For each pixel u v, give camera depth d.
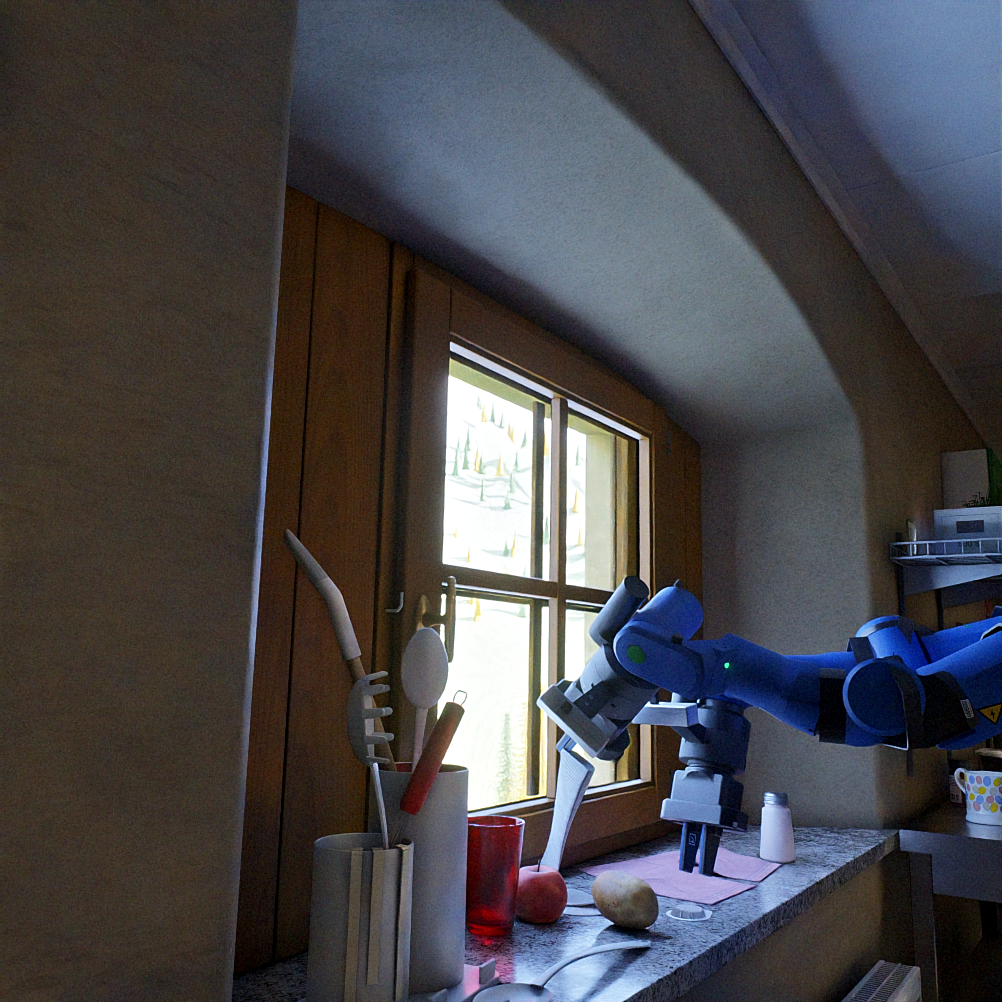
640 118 1.162
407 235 1.224
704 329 1.685
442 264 1.306
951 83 1.571
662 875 1.362
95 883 0.484
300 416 1.060
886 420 2.237
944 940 2.321
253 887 0.952
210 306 0.576
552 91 1.062
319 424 1.084
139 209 0.539
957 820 1.959
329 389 1.102
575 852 1.476
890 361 2.334
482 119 1.067
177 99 0.568
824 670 1.013
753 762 1.943
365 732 0.776
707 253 1.492
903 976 1.571
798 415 1.991
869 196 1.950
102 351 0.512
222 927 0.547
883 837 1.793
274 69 0.638
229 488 0.577
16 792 0.454
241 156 0.607
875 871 1.812
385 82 0.966
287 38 0.651
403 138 1.056
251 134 0.616
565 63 1.027
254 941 0.948
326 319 1.108
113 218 0.524
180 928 0.524
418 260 1.259
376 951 0.795
